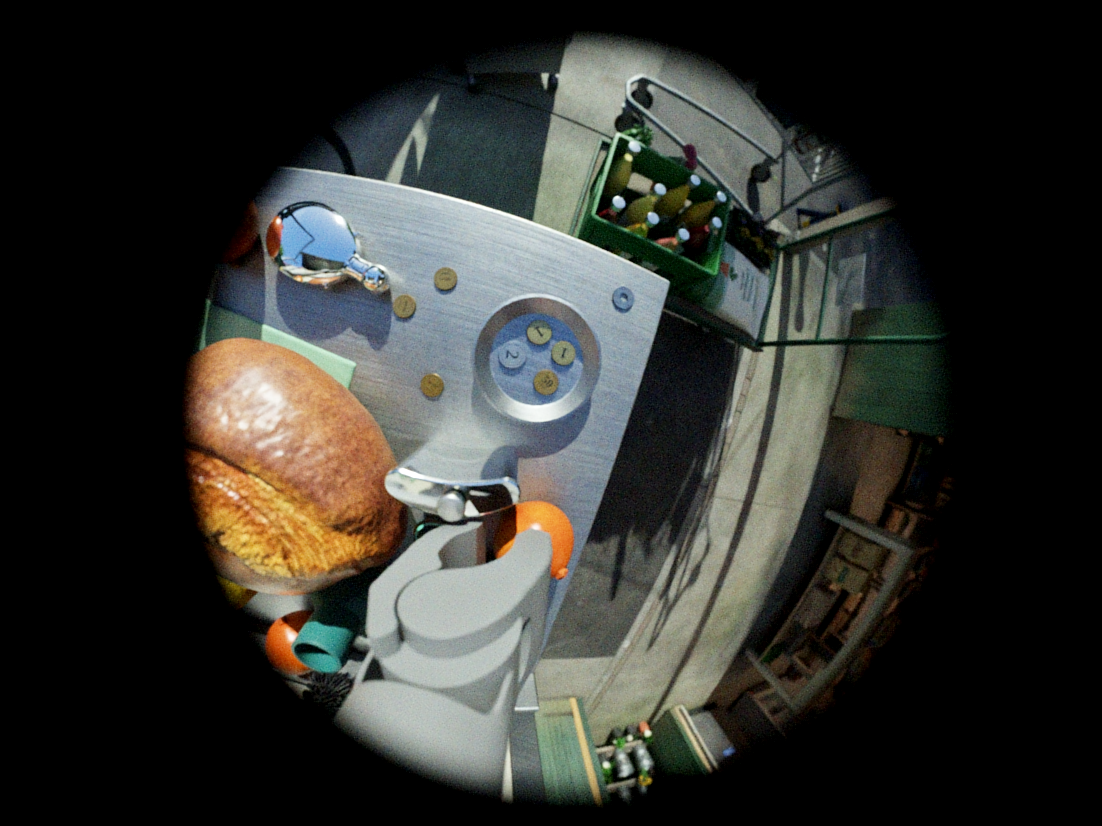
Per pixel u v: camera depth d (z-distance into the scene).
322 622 0.160
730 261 0.829
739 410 1.401
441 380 0.231
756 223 0.866
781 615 2.105
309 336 0.194
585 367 0.255
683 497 1.419
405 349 0.220
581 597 1.403
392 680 0.068
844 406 1.527
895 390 1.198
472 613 0.091
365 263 0.179
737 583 1.735
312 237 0.155
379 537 0.164
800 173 1.219
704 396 1.325
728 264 0.827
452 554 0.147
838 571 1.670
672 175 0.621
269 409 0.115
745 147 1.105
